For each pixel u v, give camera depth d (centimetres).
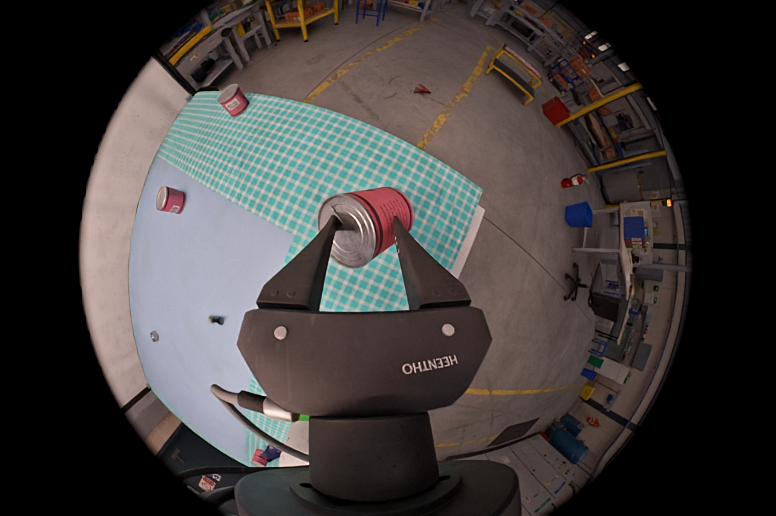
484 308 137.5
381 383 5.2
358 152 39.6
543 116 149.2
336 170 39.1
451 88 126.3
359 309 41.2
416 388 5.1
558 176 151.9
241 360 36.5
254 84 96.9
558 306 158.1
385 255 41.5
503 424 160.8
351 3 90.1
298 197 38.0
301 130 37.0
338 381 5.1
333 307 40.3
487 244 135.2
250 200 36.1
